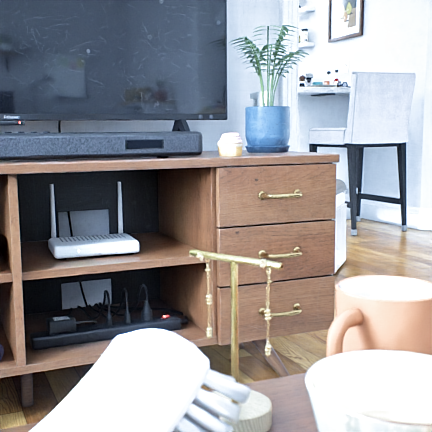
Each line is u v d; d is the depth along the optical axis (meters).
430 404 0.398
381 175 4.529
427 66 4.065
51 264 1.450
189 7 1.676
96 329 1.532
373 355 0.412
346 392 0.403
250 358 1.891
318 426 0.360
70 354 1.453
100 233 1.922
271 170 1.545
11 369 1.377
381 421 0.317
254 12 2.034
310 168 1.587
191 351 0.390
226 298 1.538
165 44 1.663
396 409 0.406
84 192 1.793
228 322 1.547
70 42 1.569
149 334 0.412
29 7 1.524
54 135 1.364
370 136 3.925
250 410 0.495
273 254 1.533
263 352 1.676
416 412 0.402
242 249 1.539
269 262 0.470
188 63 1.693
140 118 1.660
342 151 4.614
